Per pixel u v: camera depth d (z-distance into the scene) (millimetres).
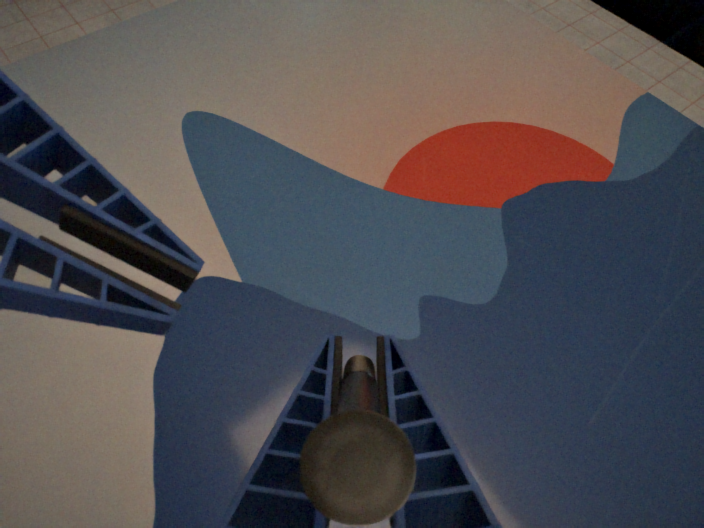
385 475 83
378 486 83
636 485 388
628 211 530
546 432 408
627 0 1257
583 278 485
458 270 485
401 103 605
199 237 495
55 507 367
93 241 119
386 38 670
